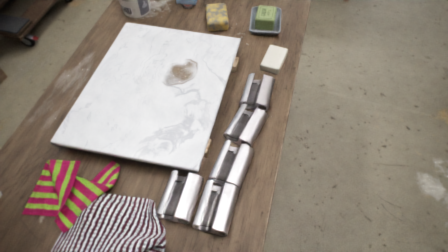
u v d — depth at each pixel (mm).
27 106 1914
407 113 1832
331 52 2116
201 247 705
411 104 1866
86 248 671
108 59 974
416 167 1644
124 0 1091
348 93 1922
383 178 1614
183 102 877
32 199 773
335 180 1612
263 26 1080
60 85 976
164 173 806
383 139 1740
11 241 722
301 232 1474
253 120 852
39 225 740
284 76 980
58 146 856
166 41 1014
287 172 1641
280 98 932
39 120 905
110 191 782
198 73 936
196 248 704
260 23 1073
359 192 1575
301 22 1117
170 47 999
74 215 736
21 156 842
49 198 772
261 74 986
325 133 1768
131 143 807
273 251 1430
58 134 826
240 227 727
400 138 1741
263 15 1072
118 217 717
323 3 2403
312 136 1759
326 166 1656
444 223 1486
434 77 1977
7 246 717
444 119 1804
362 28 2240
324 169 1647
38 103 939
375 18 2295
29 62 2117
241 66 1007
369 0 2410
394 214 1512
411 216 1506
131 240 668
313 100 1898
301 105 1879
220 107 918
